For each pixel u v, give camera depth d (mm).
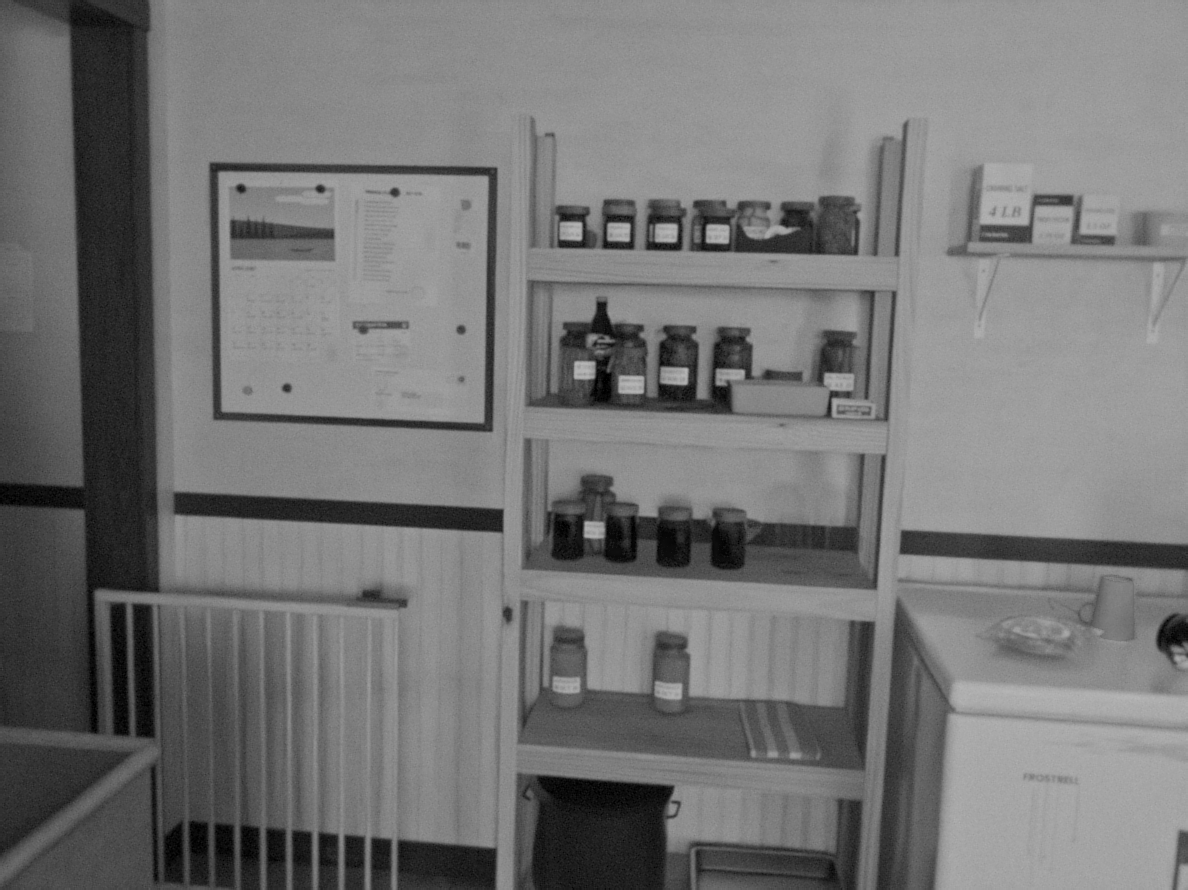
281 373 2656
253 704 2785
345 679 2746
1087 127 2377
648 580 2242
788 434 2171
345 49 2549
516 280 2195
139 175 2473
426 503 2663
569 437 2224
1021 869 1827
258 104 2590
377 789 2773
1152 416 2435
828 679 2598
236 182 2609
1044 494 2485
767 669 2613
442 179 2550
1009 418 2473
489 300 2568
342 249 2599
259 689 2504
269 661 2765
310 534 2709
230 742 2806
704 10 2442
